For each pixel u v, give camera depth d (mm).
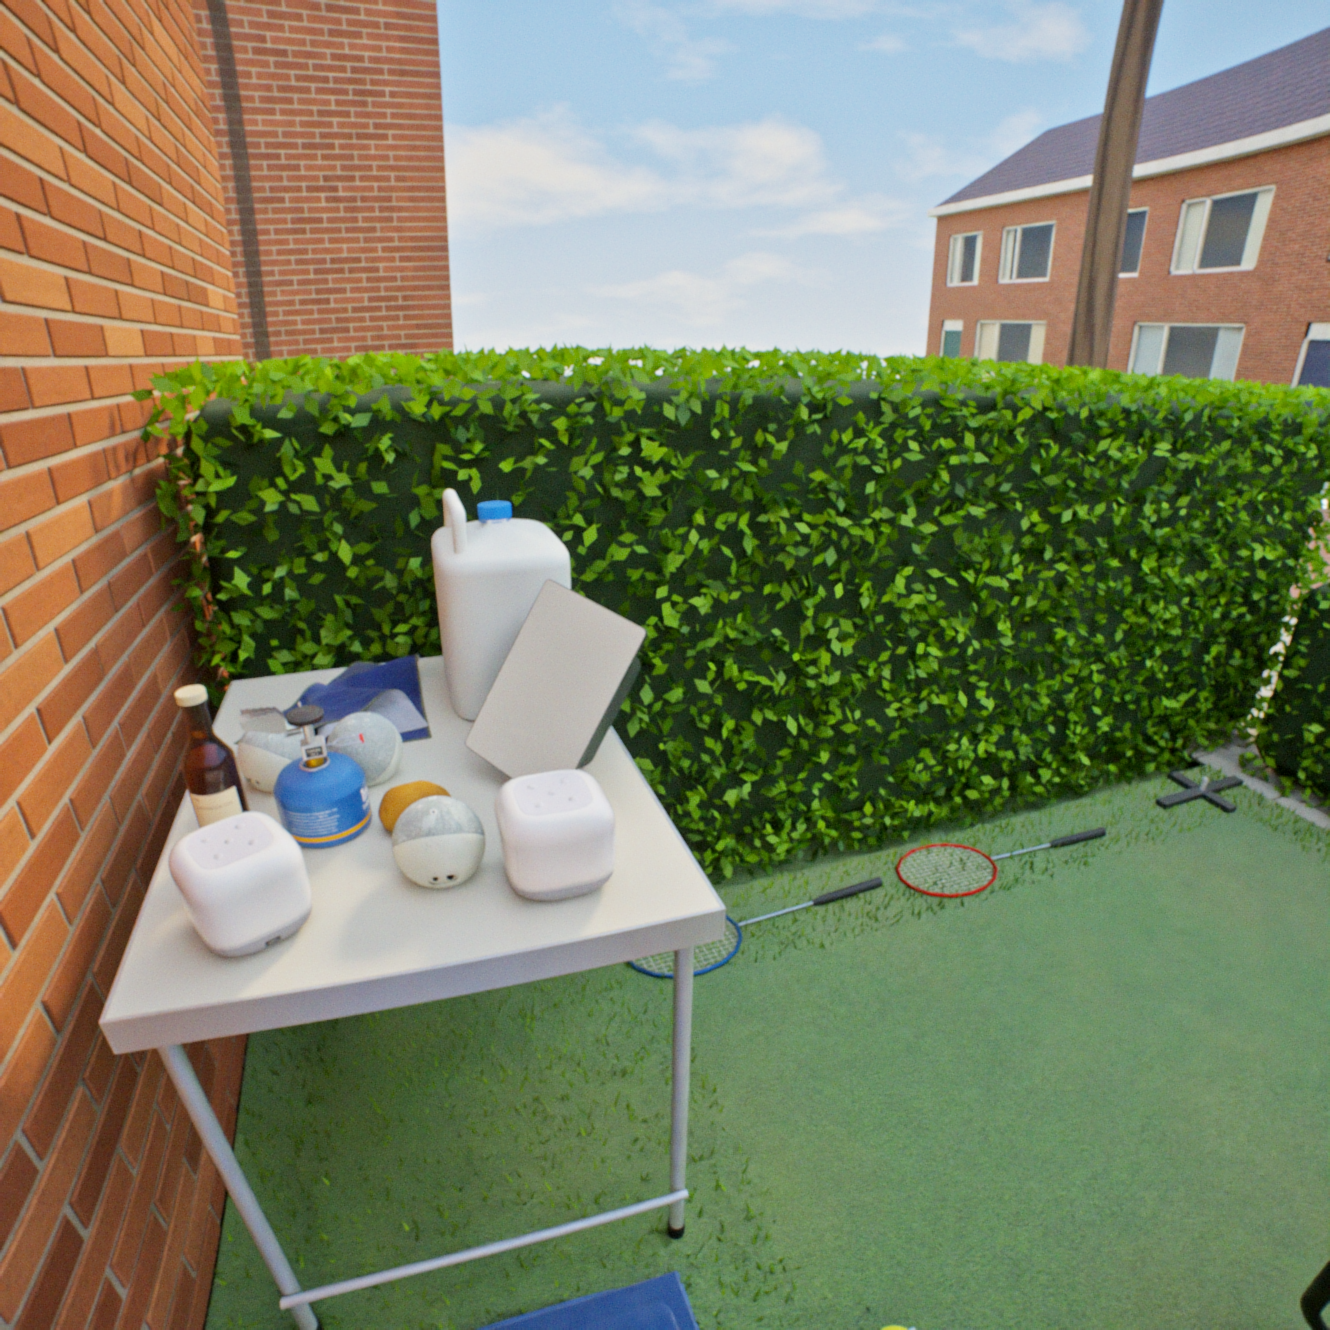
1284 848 1982
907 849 2036
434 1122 1265
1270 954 1607
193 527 1412
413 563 1398
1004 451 1760
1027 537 1842
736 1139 1252
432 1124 1261
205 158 1857
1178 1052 1376
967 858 1987
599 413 1453
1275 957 1598
